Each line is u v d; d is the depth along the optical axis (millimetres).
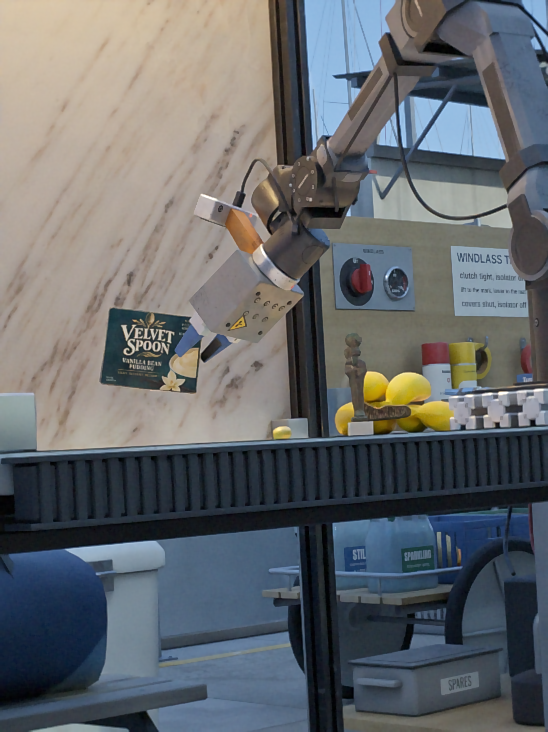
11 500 1014
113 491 1016
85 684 2498
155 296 2290
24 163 2163
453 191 7922
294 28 2459
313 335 2437
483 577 4595
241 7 2433
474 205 8016
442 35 1562
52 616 2414
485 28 1527
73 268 2203
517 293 4177
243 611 8312
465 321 4039
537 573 3124
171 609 7986
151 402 2272
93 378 2211
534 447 1281
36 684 2430
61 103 2209
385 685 3500
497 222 8122
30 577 2418
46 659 2406
